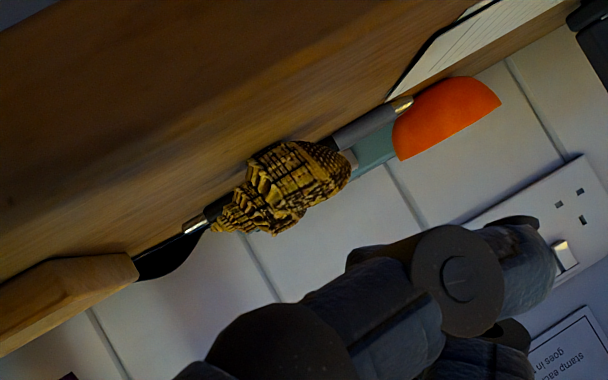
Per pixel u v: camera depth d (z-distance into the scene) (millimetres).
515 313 99
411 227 514
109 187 141
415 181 518
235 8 132
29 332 300
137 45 130
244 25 131
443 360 101
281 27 132
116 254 285
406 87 277
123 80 129
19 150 127
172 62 130
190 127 131
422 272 88
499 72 529
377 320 82
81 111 128
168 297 498
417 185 517
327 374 75
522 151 525
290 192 213
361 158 425
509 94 528
